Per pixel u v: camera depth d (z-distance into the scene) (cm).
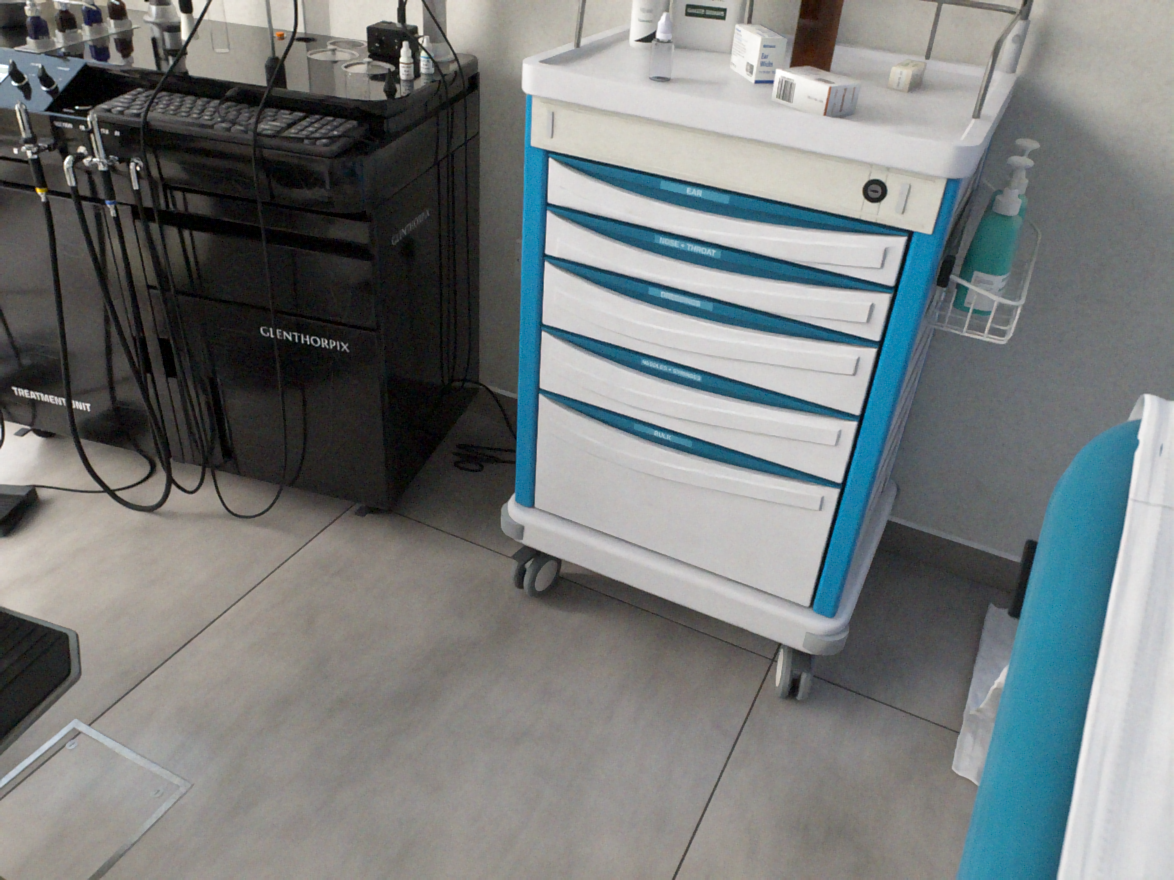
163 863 133.9
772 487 146.4
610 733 157.8
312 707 158.2
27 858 133.2
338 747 152.0
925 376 180.5
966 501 189.2
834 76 123.2
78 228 171.1
